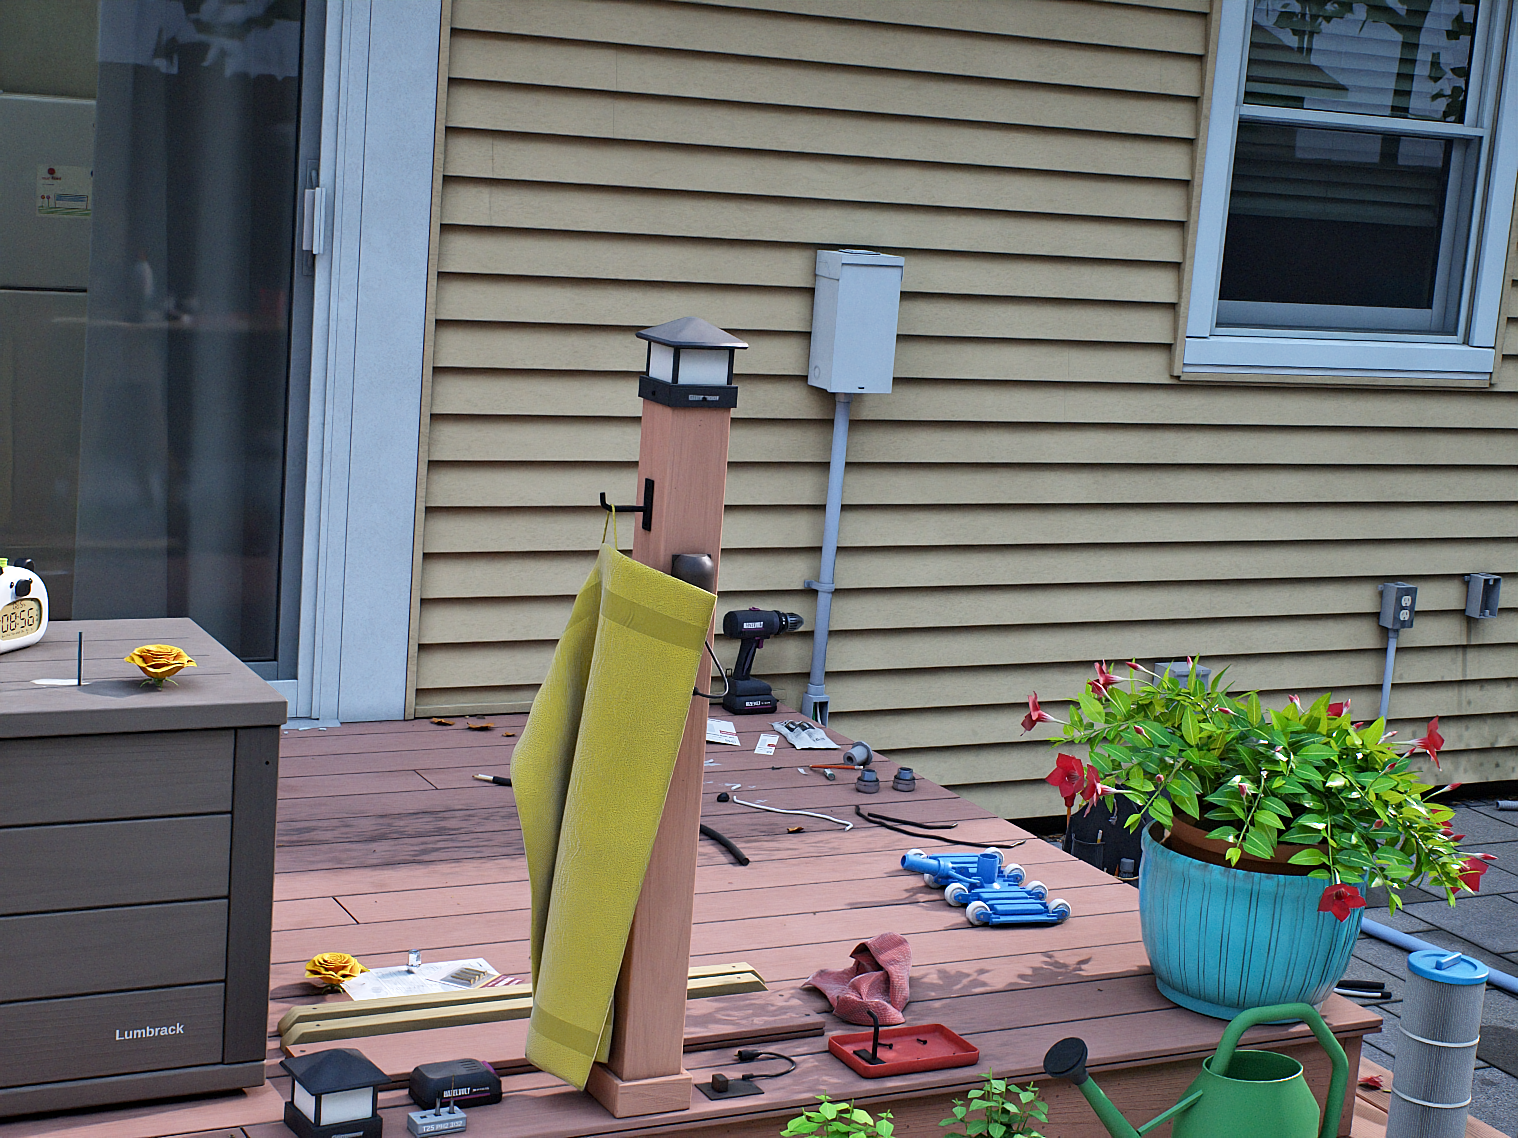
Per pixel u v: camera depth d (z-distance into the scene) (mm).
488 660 5395
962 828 4814
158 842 3149
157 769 3129
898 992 3792
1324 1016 3912
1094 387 6017
